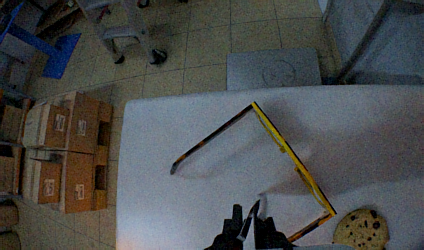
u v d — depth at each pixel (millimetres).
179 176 239
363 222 153
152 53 1275
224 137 233
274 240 98
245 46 1197
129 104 290
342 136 191
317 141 199
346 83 880
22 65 2011
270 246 92
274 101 224
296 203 191
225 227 126
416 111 163
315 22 1085
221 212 214
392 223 149
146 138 266
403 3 344
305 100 212
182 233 221
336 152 189
